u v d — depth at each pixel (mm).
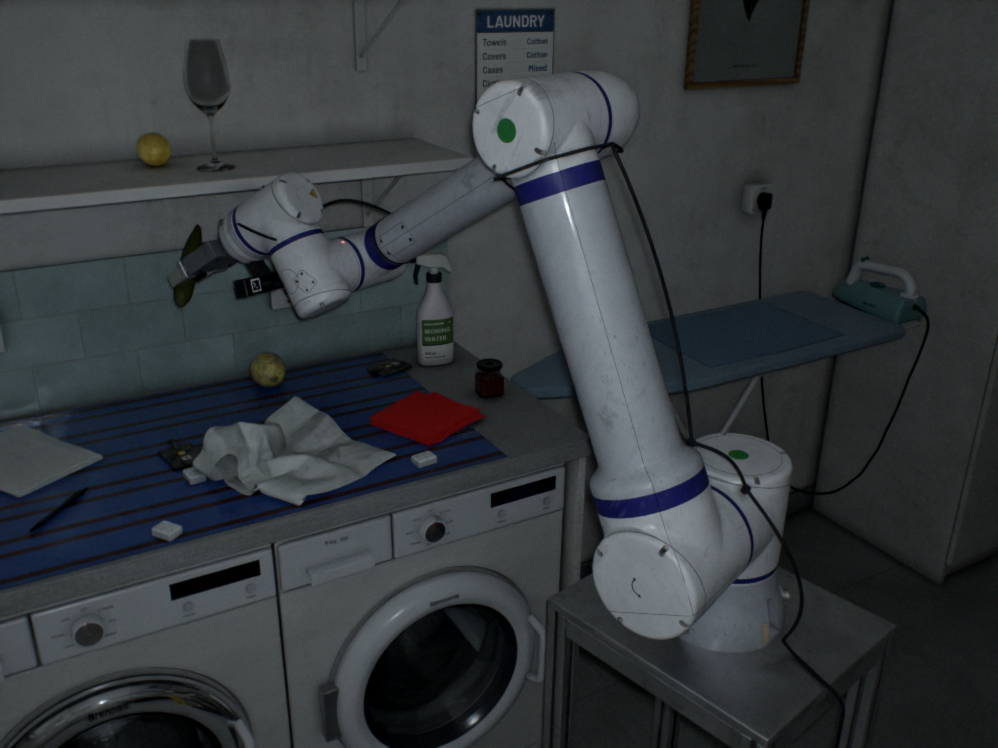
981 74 2497
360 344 2210
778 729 1271
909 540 2985
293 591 1667
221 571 1574
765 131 2626
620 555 1235
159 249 1911
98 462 1708
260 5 1848
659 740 1925
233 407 1930
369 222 2117
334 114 1997
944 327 2734
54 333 1859
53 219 1794
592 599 1532
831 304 2679
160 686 1556
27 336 1836
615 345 1191
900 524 3005
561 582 2008
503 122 1155
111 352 1927
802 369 3064
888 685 2501
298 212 1559
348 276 1613
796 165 2732
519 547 1906
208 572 1563
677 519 1204
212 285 1985
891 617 2768
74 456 1702
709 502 1236
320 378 2072
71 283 1843
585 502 2774
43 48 1689
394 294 2209
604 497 1232
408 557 1771
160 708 1557
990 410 2674
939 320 2745
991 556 3066
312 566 1663
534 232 1200
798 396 3101
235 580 1593
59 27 1690
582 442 1812
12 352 1832
